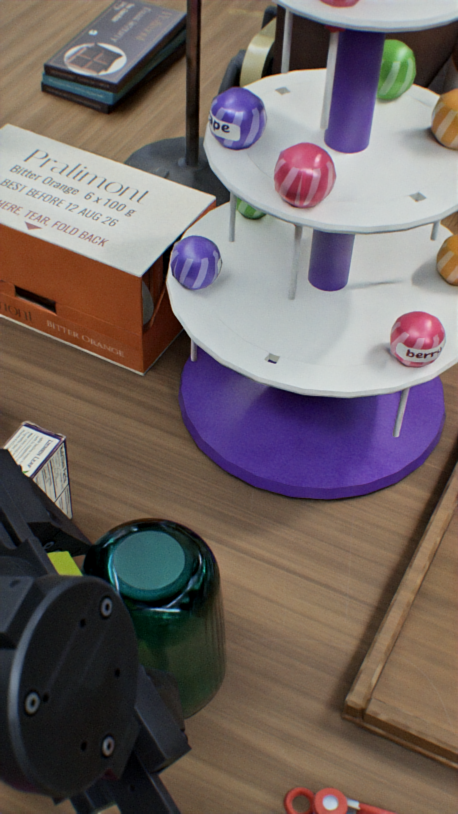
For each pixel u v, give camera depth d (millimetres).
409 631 591
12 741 282
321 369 587
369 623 600
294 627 596
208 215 676
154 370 728
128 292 675
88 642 311
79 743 305
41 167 731
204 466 672
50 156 740
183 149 962
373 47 519
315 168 509
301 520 647
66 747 300
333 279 625
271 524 644
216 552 628
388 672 573
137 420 696
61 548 514
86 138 1001
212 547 630
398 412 629
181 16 1099
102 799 432
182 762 540
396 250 661
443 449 691
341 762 544
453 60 782
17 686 282
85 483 658
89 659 311
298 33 712
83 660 308
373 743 551
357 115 545
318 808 496
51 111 1030
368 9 470
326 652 586
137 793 427
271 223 673
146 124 1022
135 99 1051
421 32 883
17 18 1150
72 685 303
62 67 1020
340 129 552
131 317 689
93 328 715
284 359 591
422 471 678
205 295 624
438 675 573
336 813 495
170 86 1071
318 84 608
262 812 524
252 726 555
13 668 283
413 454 671
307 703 565
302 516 649
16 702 282
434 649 584
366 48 518
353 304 624
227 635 591
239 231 666
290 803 511
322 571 622
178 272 614
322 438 674
